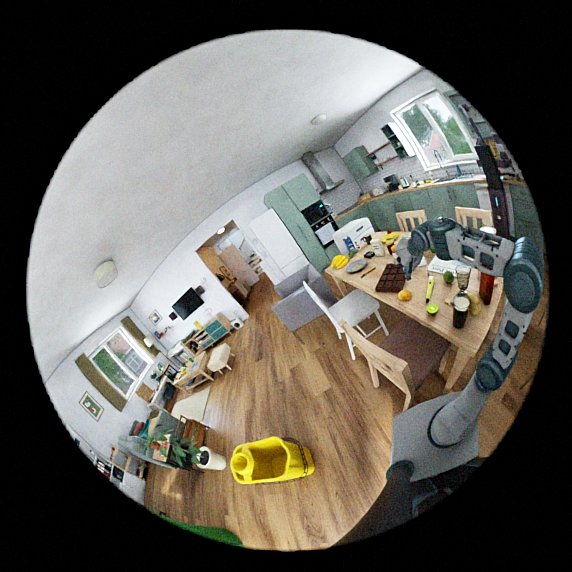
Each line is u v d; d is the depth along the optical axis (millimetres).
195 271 3494
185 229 2826
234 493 497
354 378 1187
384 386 946
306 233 3133
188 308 3661
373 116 1389
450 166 975
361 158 2383
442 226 192
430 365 529
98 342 1684
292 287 2246
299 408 1227
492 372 90
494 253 85
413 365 604
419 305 577
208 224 3223
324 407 1107
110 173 401
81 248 552
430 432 187
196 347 3709
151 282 3295
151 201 1216
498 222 410
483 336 233
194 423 1312
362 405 930
